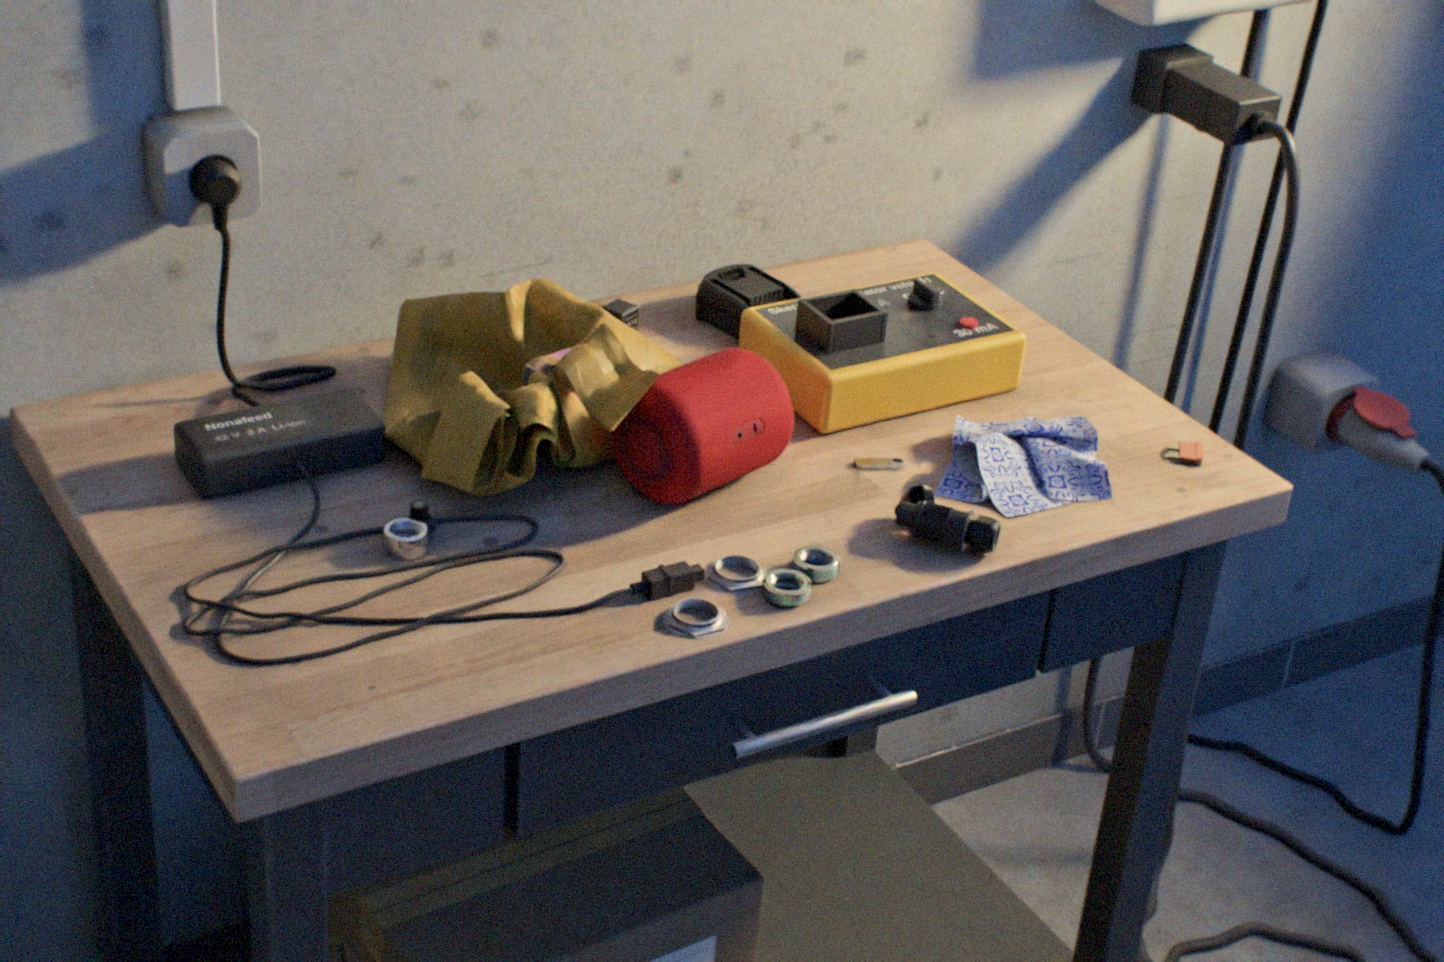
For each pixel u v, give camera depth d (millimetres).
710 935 2030
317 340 1997
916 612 1720
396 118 1929
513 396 1762
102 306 1874
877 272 2212
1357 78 2533
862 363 1904
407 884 1994
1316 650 3041
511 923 1959
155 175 1806
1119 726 2052
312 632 1605
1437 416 2930
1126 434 1949
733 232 2180
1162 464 1905
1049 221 2395
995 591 1756
